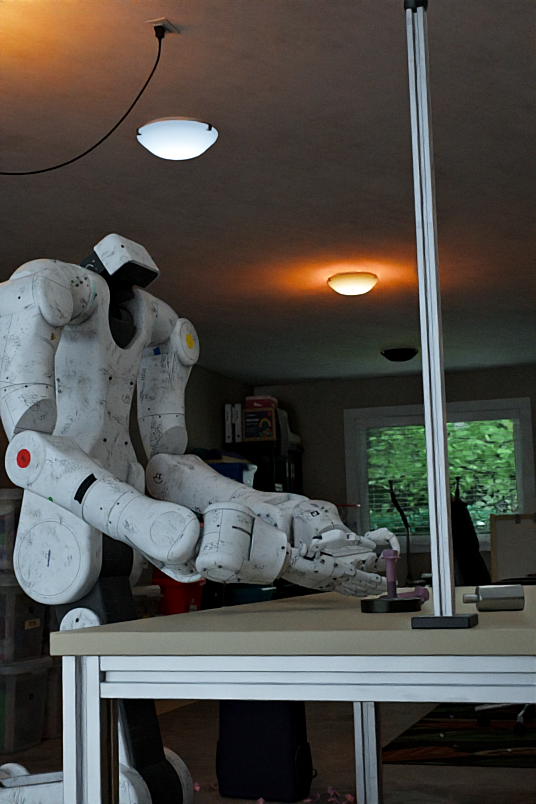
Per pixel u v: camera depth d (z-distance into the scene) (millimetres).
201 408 9950
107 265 2089
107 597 2050
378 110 4314
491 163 4946
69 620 2042
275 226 5804
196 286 7046
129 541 1719
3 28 3563
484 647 1187
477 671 1196
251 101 4193
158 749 2055
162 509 1694
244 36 3666
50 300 1894
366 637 1227
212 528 1665
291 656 1260
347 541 1681
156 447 2301
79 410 2095
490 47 3799
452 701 1201
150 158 4762
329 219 5709
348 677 1249
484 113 4374
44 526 2043
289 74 3967
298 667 1257
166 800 1999
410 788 4324
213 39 3681
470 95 4197
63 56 3773
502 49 3817
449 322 8394
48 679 5802
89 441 2053
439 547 1247
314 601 1987
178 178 5024
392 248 6291
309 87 4082
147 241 6011
